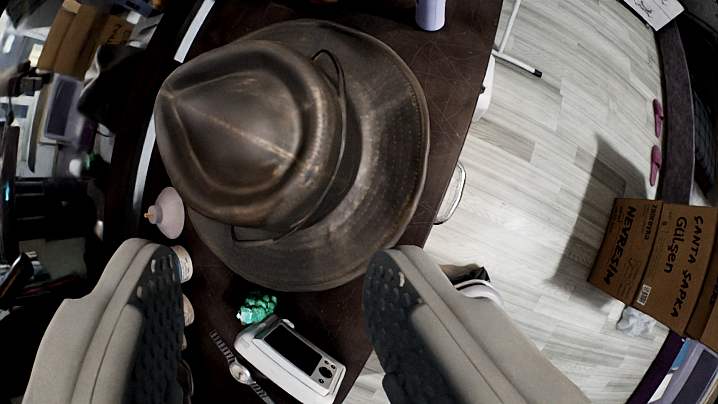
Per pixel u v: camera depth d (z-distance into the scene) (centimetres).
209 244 30.1
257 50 16.3
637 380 72.5
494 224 99.1
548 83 91.0
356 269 27.3
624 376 77.3
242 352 22.5
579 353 88.6
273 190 17.8
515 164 96.5
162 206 31.6
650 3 44.0
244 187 18.5
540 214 94.7
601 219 87.2
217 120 16.3
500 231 98.7
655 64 68.2
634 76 75.9
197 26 33.4
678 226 38.4
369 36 25.0
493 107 97.4
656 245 49.3
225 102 16.4
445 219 36.5
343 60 27.5
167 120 17.5
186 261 32.2
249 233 28.7
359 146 25.9
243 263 29.3
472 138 99.9
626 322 75.0
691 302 22.5
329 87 19.4
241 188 18.5
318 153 17.4
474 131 99.6
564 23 85.4
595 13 78.6
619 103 81.1
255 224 18.4
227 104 16.4
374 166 27.3
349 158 22.9
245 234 28.9
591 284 88.4
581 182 89.6
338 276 27.7
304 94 17.1
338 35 26.9
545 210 94.1
